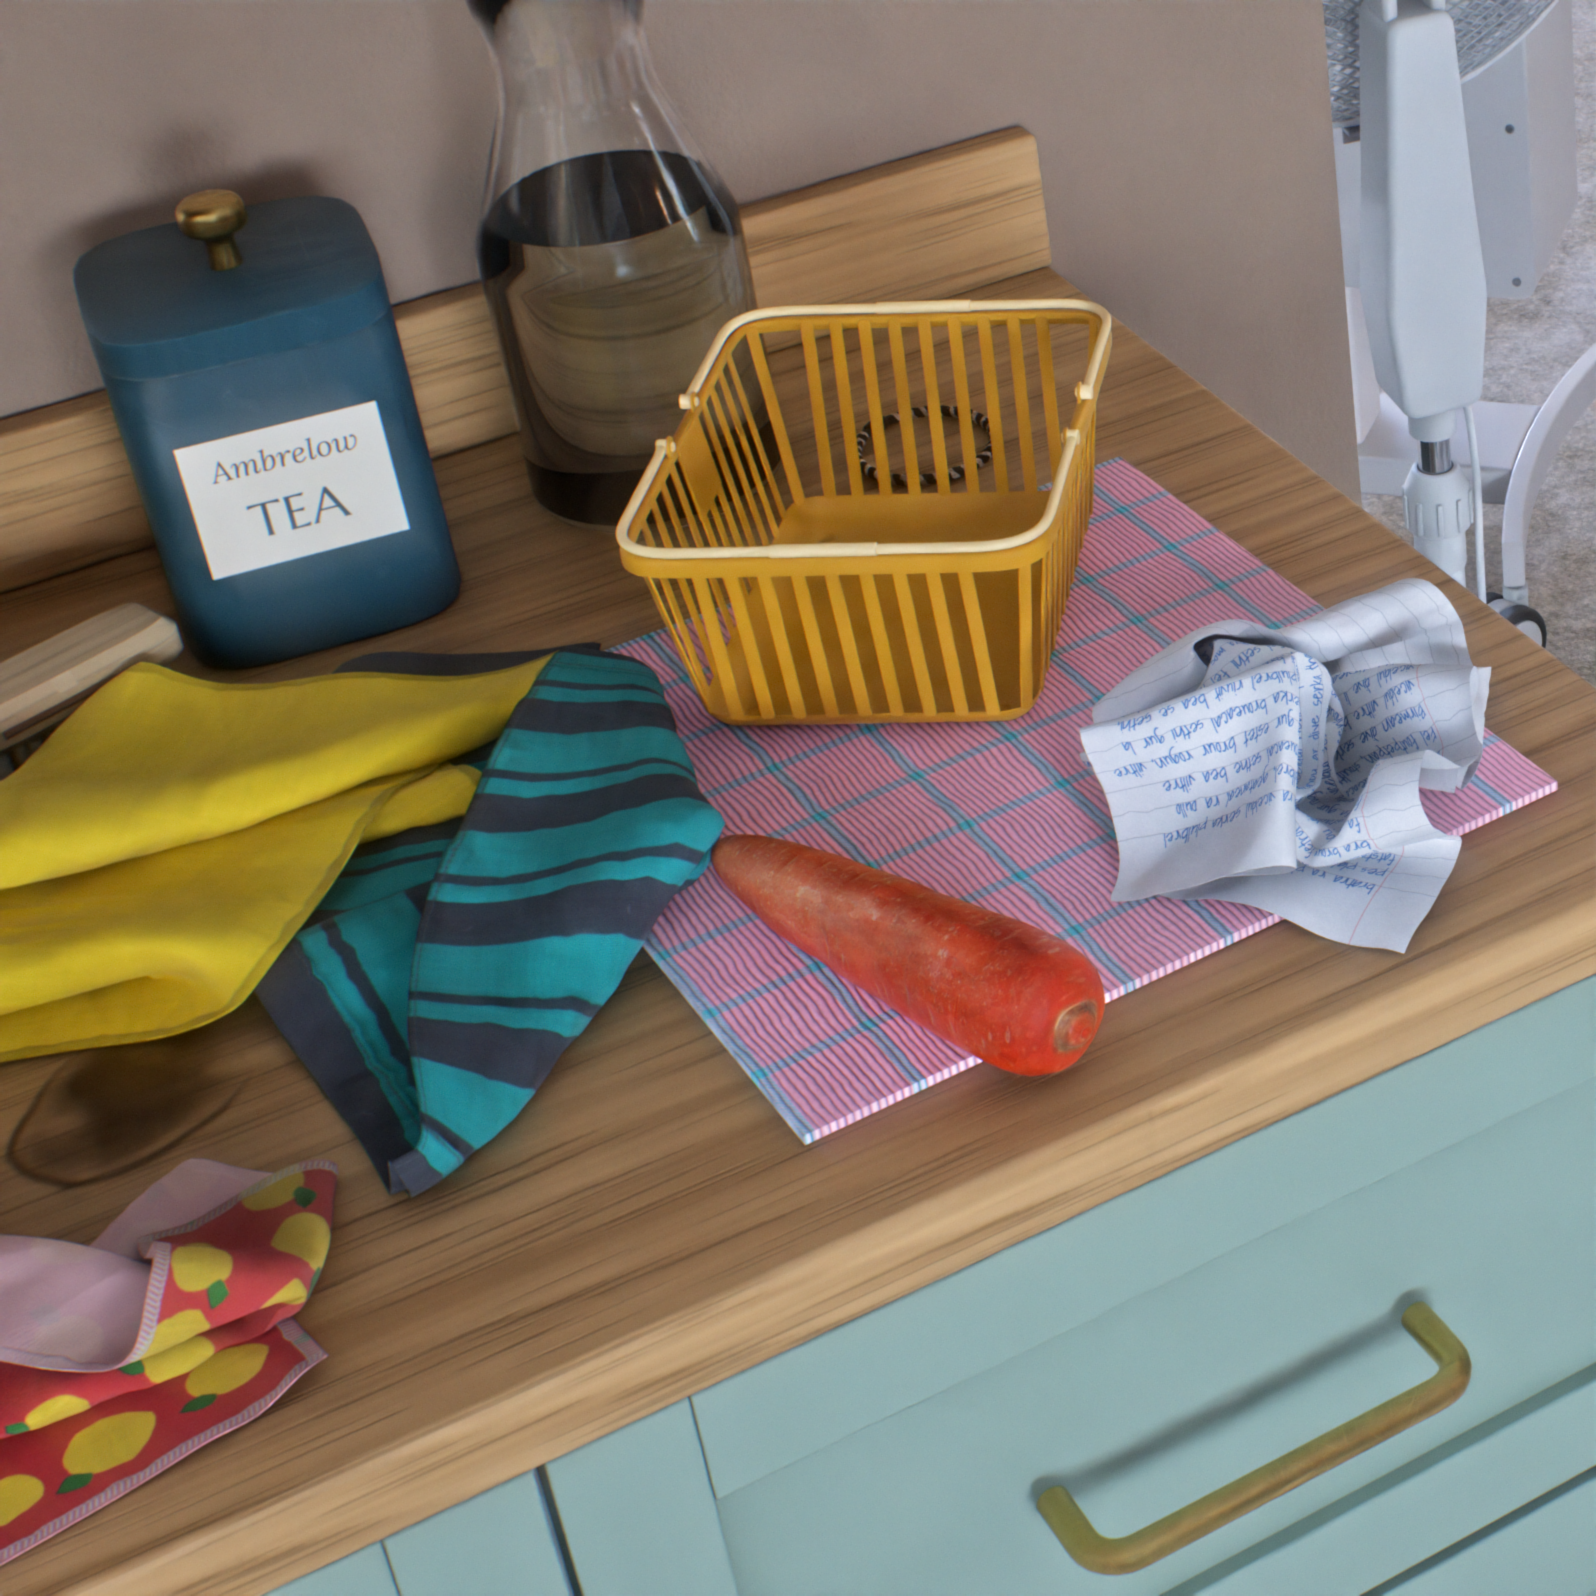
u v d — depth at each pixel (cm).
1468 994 92.0
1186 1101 87.4
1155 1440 94.5
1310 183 140.2
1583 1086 98.6
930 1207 83.9
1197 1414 95.1
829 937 89.4
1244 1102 88.7
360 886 95.4
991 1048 85.3
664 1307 81.0
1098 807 98.2
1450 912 93.5
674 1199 84.5
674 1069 89.1
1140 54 132.5
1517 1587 107.0
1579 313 325.3
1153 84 133.4
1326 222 141.7
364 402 105.7
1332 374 145.6
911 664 105.2
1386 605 99.2
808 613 98.4
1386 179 194.6
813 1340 84.1
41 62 108.1
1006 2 127.9
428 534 109.4
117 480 114.0
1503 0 203.0
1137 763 94.5
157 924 91.8
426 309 118.1
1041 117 131.1
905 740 102.0
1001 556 96.3
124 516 114.7
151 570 114.5
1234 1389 95.5
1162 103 134.1
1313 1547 99.9
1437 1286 98.8
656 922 94.3
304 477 105.7
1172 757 94.4
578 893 91.6
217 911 92.9
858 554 96.2
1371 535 112.3
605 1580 83.7
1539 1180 99.4
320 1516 76.9
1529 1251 100.6
